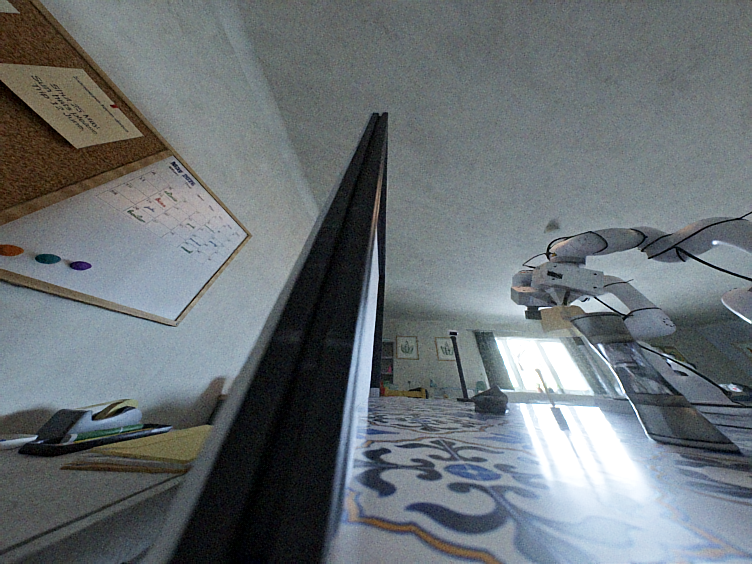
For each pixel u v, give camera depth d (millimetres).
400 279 2888
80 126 452
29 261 392
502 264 2426
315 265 127
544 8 794
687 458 175
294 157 1366
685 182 1405
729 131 1128
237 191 934
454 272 2645
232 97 892
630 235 526
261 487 66
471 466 133
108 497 215
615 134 1166
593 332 317
